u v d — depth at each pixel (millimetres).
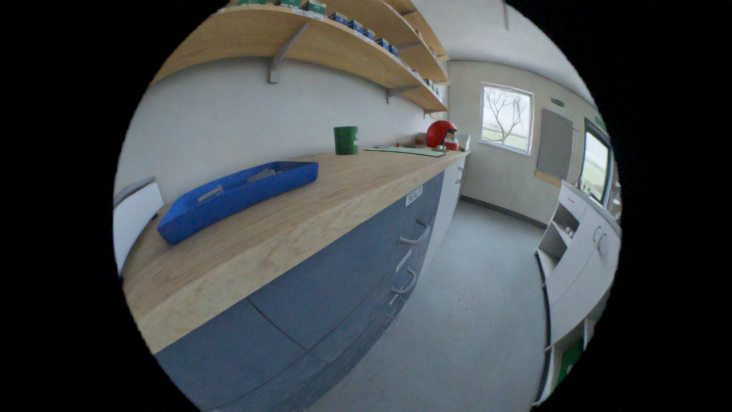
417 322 766
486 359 453
